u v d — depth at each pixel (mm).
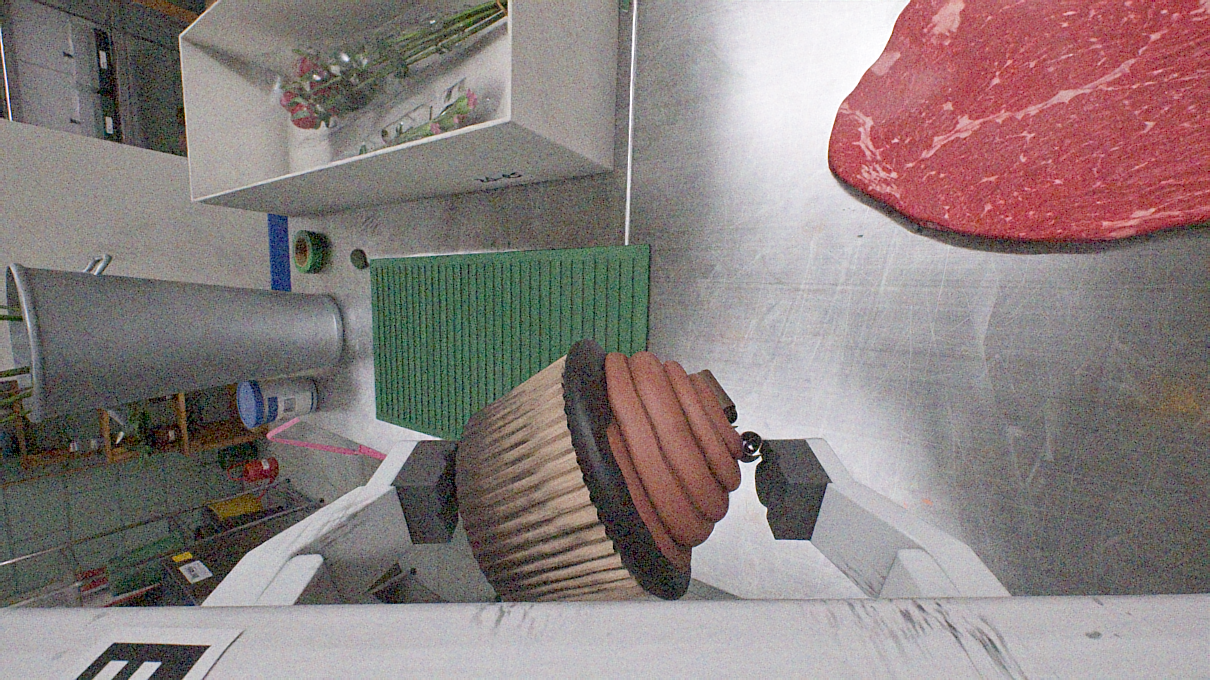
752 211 375
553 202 492
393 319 671
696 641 53
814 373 359
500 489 88
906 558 72
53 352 486
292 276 859
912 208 301
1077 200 258
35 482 2704
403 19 603
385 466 93
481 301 564
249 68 757
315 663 50
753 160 371
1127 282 261
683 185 407
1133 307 261
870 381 338
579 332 479
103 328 519
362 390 750
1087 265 270
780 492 95
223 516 3184
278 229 1524
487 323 561
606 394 92
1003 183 273
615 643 53
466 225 573
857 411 344
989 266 294
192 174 709
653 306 434
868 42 321
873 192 314
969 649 52
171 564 2116
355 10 599
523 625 55
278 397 785
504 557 88
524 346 529
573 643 53
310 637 53
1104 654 52
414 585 2325
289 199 661
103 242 1387
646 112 421
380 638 53
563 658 51
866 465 344
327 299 770
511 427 93
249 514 2699
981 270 297
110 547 3001
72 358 499
